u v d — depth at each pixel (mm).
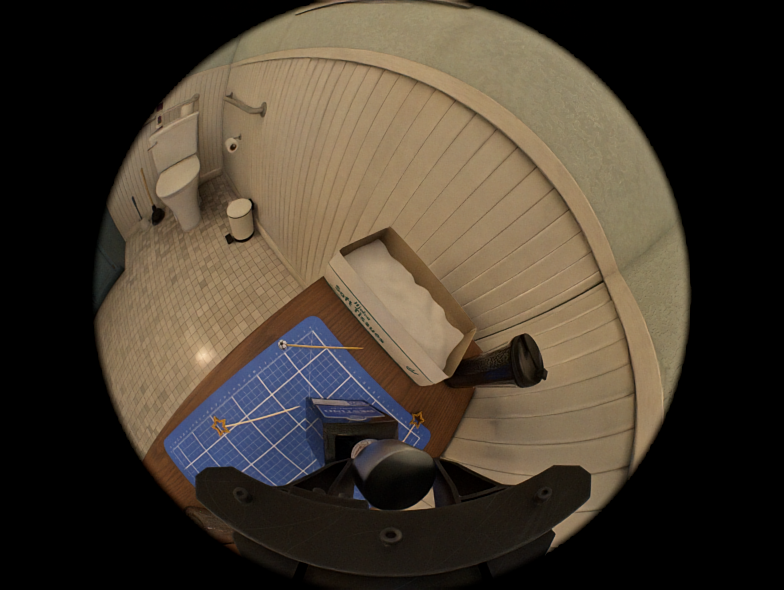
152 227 523
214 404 131
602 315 167
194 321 654
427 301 306
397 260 326
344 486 53
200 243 804
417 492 56
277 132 441
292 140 436
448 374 236
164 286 563
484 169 252
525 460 129
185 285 673
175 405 381
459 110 200
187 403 107
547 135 142
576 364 171
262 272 992
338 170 432
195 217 752
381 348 278
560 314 273
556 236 235
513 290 353
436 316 311
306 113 342
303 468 149
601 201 136
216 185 986
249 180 785
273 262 1052
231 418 136
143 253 448
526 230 270
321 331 245
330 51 152
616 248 148
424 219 390
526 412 195
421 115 240
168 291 579
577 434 94
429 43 103
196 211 738
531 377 172
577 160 131
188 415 100
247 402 158
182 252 702
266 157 567
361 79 218
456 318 306
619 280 144
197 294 712
